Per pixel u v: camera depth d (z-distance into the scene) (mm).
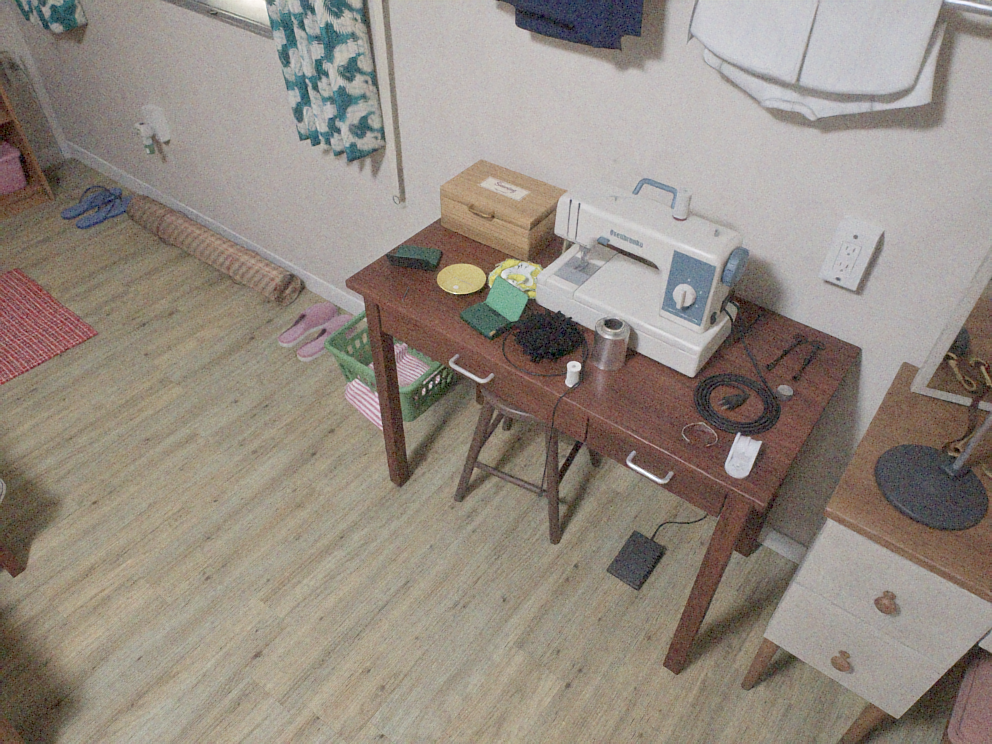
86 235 3077
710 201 1552
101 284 2841
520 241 1683
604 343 1410
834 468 1745
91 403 2391
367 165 2199
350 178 2287
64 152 3514
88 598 1899
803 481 1828
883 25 1087
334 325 2586
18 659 1783
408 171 2098
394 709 1708
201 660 1786
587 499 2141
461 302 1602
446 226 1803
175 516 2083
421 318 1561
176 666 1775
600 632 1849
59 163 3506
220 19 2245
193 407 2384
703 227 1353
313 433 2310
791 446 1319
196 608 1883
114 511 2092
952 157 1225
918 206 1302
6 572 1950
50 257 2963
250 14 2212
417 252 1713
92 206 3217
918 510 1194
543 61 1615
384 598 1909
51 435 2292
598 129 1625
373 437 2301
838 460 1725
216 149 2691
